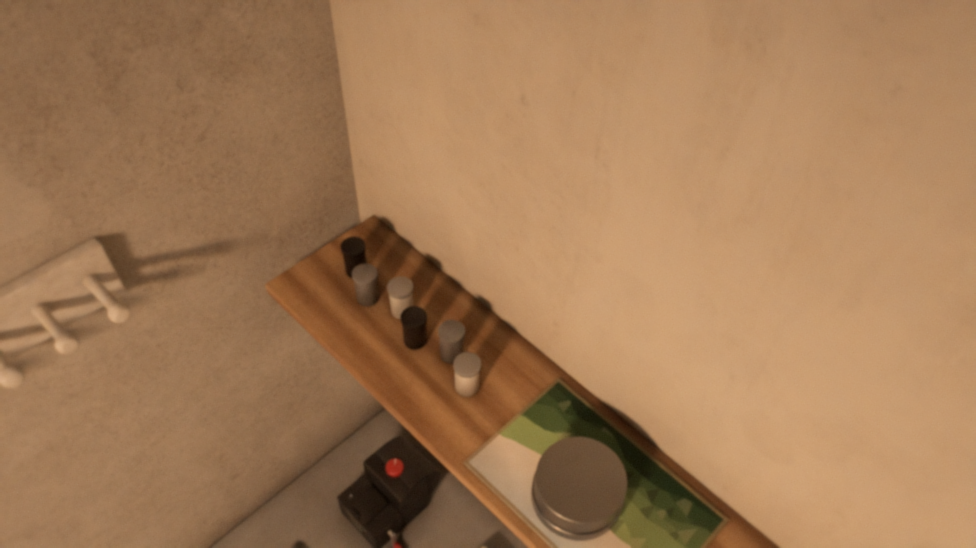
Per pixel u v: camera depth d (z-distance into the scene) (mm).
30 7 711
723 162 646
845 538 800
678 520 906
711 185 670
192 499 1358
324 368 1429
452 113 896
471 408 992
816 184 592
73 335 841
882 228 572
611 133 724
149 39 813
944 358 594
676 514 911
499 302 1064
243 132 975
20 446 1001
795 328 690
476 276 1071
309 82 1008
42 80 756
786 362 722
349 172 1167
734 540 897
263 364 1284
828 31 520
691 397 861
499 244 980
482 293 1086
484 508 1523
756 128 604
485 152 891
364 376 1016
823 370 693
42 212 836
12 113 753
